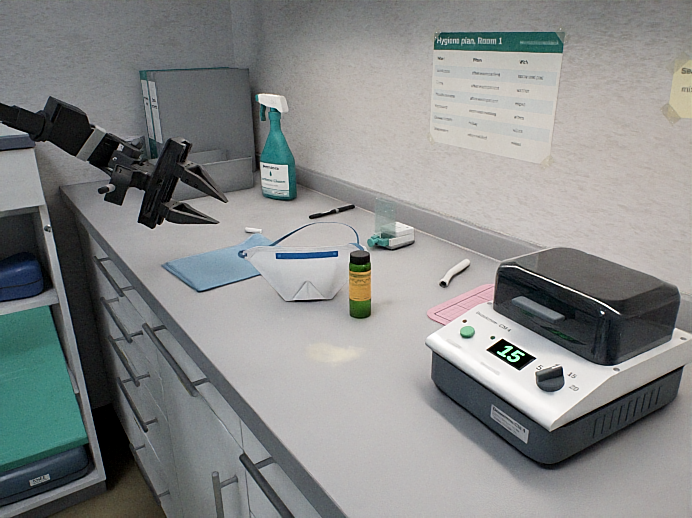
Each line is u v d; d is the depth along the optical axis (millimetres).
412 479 536
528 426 536
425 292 934
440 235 1178
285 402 653
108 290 1481
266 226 1280
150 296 955
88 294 1818
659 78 766
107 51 1643
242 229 1261
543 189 963
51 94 1593
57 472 1606
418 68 1152
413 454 568
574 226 929
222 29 1813
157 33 1706
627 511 495
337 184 1468
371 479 537
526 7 913
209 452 958
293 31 1521
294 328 822
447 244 1152
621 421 572
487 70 1005
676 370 636
